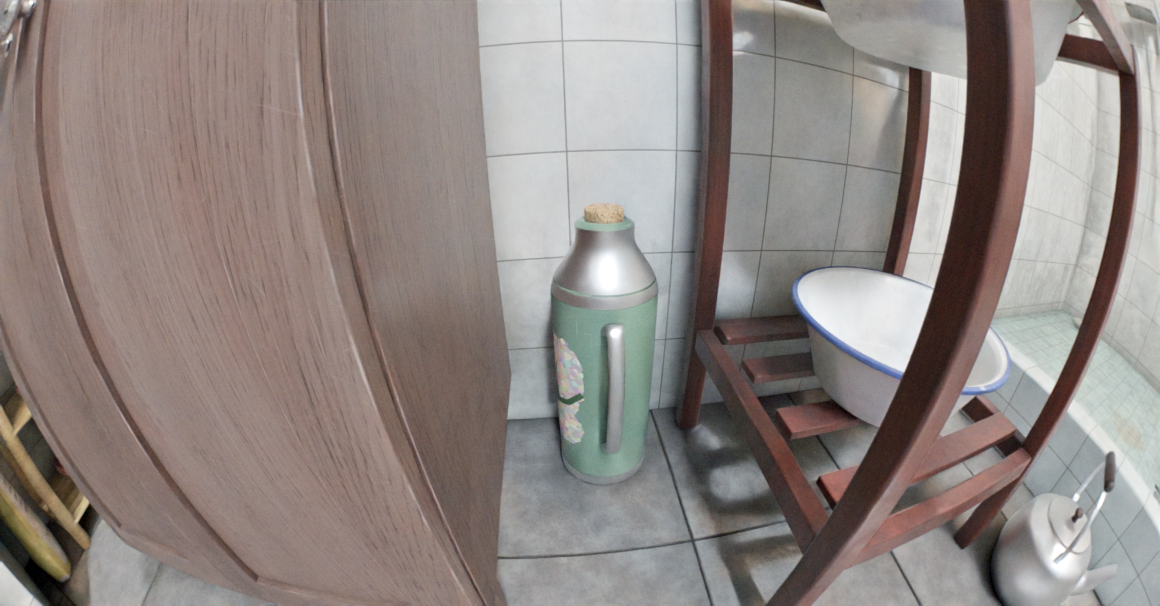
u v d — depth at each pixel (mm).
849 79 466
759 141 517
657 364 689
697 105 491
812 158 530
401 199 202
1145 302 328
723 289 629
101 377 146
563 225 564
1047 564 197
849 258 615
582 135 506
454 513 257
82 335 130
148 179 108
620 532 513
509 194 537
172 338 147
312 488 201
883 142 515
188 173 112
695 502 548
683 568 454
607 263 444
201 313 143
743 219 574
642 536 505
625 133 507
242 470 194
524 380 685
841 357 357
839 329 508
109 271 123
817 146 521
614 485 588
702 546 481
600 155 520
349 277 147
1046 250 632
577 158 520
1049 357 542
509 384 639
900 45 261
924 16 177
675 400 731
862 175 543
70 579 209
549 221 560
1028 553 236
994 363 297
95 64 69
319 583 268
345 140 135
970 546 361
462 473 294
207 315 144
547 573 459
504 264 585
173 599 309
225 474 197
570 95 479
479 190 451
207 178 109
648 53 455
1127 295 418
